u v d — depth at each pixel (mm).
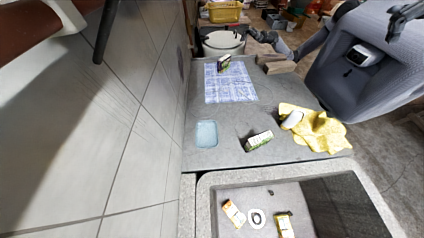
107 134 119
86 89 99
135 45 175
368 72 453
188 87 568
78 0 69
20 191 55
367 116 501
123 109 144
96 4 83
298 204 531
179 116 394
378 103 428
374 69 454
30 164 61
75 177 85
